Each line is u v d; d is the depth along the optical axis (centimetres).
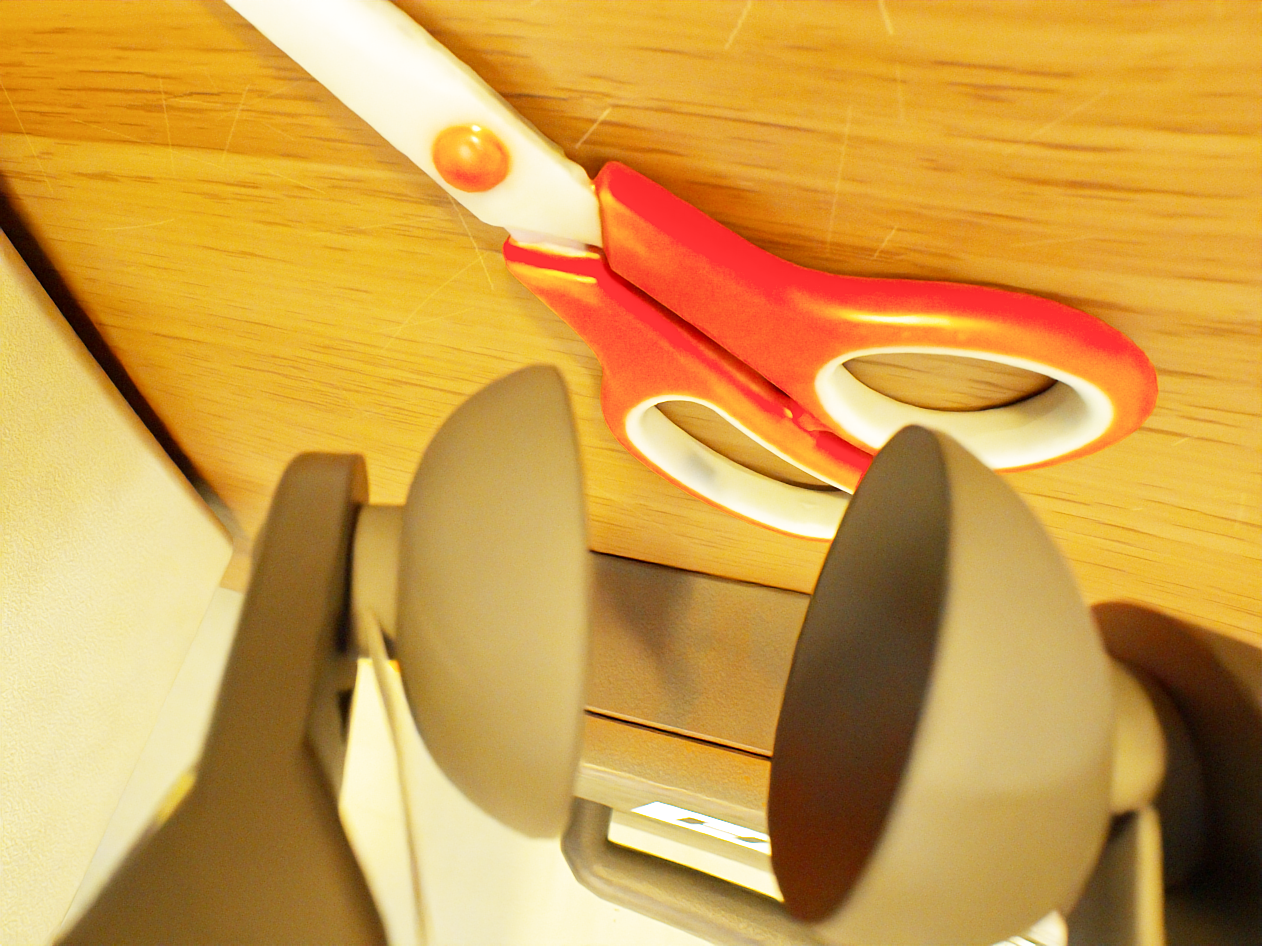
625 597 19.1
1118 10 6.3
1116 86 6.7
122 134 12.5
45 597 17.9
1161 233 7.8
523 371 5.8
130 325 18.4
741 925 19.5
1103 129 7.1
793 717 6.5
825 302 9.2
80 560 19.1
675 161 9.3
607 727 17.0
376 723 37.4
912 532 6.1
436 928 30.9
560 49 8.6
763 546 17.0
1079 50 6.6
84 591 19.5
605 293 10.3
